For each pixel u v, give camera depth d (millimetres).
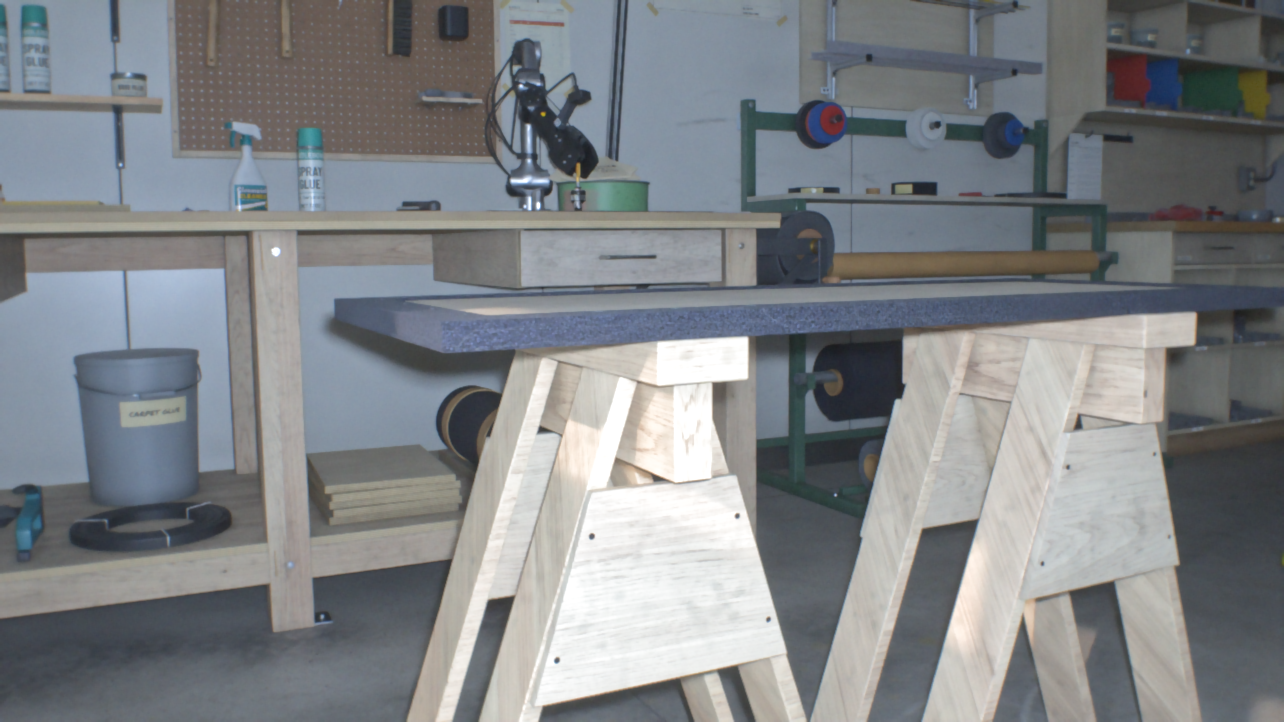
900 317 988
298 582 2249
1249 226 3934
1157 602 1352
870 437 4015
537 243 2425
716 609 1008
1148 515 1278
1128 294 1131
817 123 3594
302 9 2956
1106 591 2441
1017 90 4208
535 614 971
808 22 3717
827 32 3750
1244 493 3365
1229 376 4006
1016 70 3867
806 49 3723
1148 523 1279
